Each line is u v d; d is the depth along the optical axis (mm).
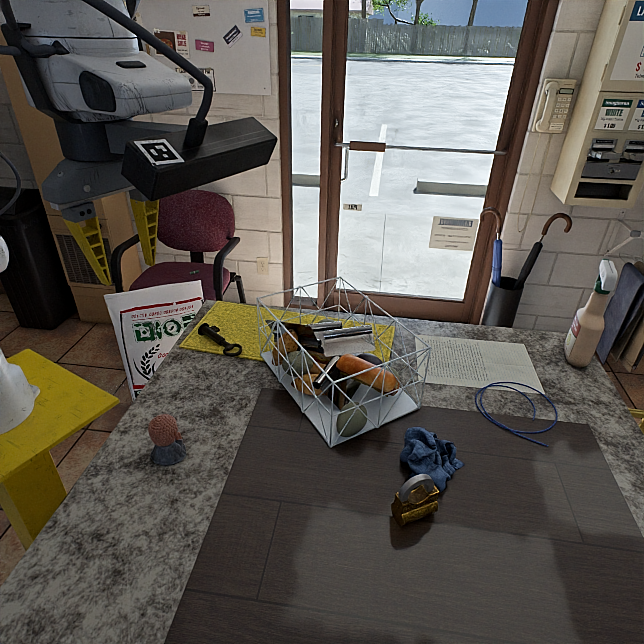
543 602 707
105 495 848
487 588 722
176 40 2261
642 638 670
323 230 2733
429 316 3020
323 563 749
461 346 1269
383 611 690
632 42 1832
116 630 663
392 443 967
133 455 927
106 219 2568
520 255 2602
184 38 2251
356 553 764
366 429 989
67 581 719
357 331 1129
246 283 2946
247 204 2666
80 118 358
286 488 867
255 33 2197
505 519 824
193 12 2188
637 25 1803
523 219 2495
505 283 2656
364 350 1075
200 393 1086
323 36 2218
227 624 671
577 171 2102
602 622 686
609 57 1873
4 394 910
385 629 670
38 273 2696
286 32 2238
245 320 1349
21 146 2673
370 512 829
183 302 2132
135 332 2088
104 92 321
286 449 946
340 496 855
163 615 681
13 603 691
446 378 1152
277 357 1109
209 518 813
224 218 2605
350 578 730
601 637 670
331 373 1048
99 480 876
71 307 3031
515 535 798
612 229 2460
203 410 1038
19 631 661
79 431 2191
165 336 2141
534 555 769
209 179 335
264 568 740
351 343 1105
